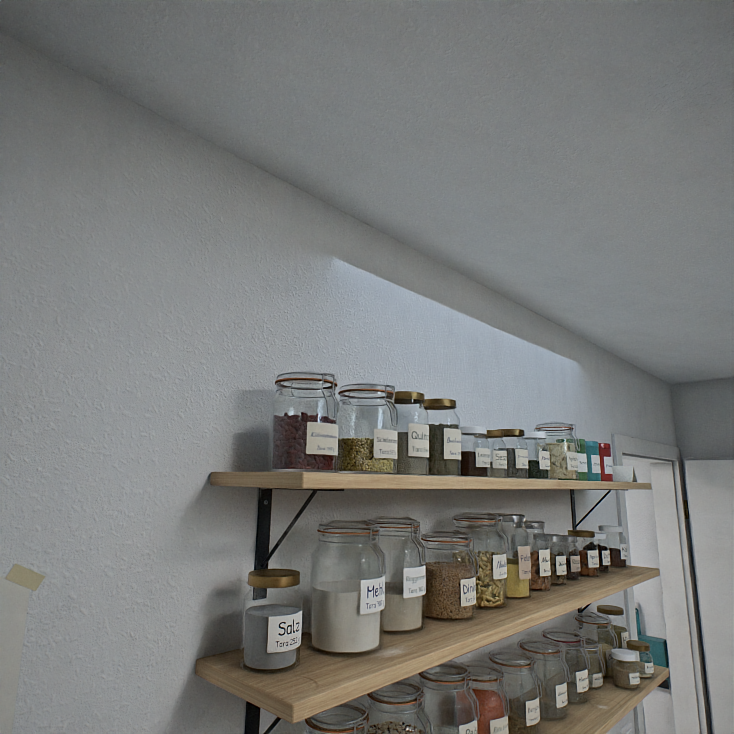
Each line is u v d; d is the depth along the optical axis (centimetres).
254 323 86.3
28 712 57.3
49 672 59.1
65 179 67.5
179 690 69.4
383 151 86.3
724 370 243.7
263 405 85.4
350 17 61.4
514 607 104.4
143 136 76.3
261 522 81.7
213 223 83.0
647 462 279.6
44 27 63.6
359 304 105.8
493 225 110.4
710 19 60.8
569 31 62.8
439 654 76.8
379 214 106.7
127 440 68.8
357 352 103.5
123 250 71.8
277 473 66.1
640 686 136.8
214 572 75.3
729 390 260.0
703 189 95.6
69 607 61.4
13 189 63.0
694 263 127.4
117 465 67.5
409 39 64.3
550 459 134.1
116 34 64.4
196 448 75.8
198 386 77.4
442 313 127.6
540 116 77.4
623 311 163.5
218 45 65.7
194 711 70.5
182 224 79.0
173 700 68.7
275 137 83.3
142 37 64.8
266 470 84.1
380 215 107.1
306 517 88.8
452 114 77.3
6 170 62.7
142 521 68.9
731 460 245.9
